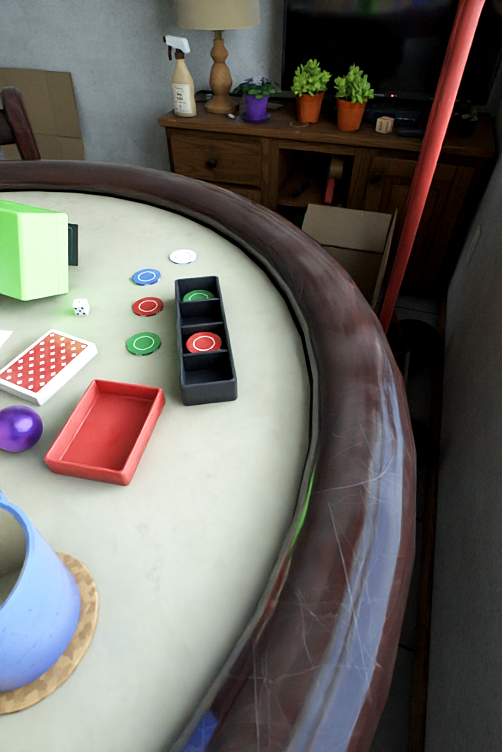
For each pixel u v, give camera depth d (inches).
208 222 27.14
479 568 27.63
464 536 31.93
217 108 63.86
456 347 50.61
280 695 9.34
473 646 25.66
